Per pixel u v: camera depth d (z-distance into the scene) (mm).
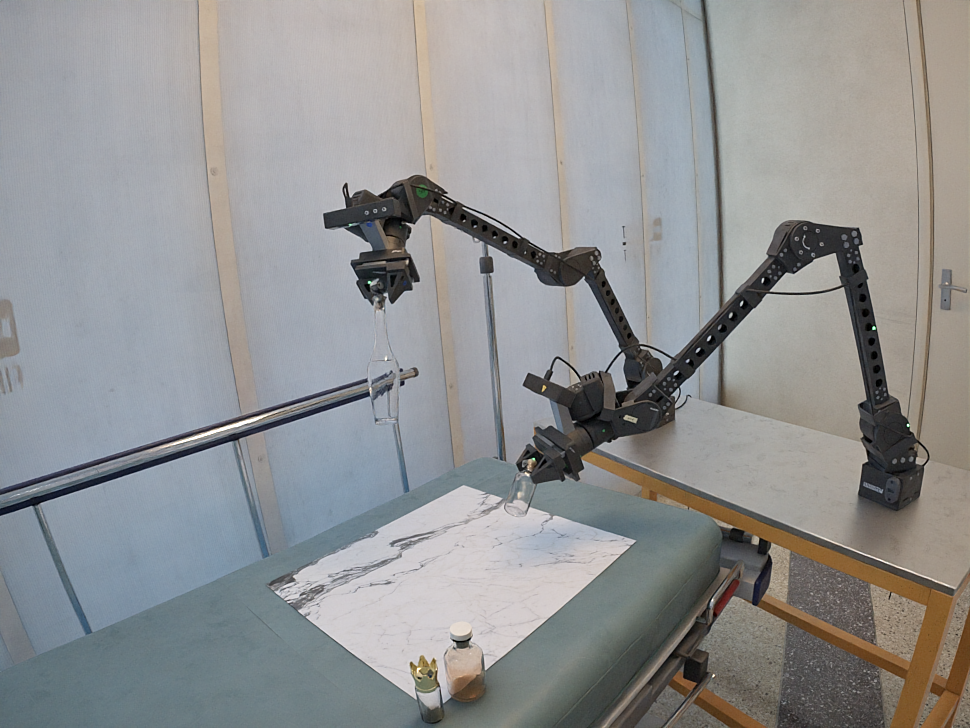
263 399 1202
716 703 1179
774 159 2544
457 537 1059
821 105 2202
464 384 1659
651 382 962
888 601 1663
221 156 1075
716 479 1169
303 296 1256
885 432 926
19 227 808
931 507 918
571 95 1926
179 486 1071
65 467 898
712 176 2910
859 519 931
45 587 865
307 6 1169
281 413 1107
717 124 2881
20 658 823
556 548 996
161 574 1044
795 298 2571
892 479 928
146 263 991
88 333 920
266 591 908
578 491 1209
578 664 714
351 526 1125
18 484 756
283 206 1196
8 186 784
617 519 1077
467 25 1537
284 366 1235
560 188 1915
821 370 2470
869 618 1607
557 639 762
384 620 826
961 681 1017
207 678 692
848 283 894
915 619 1544
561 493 1207
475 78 1581
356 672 716
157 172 985
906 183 1884
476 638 776
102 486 953
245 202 1129
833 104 2139
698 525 1021
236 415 1157
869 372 931
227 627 809
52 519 879
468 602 861
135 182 956
